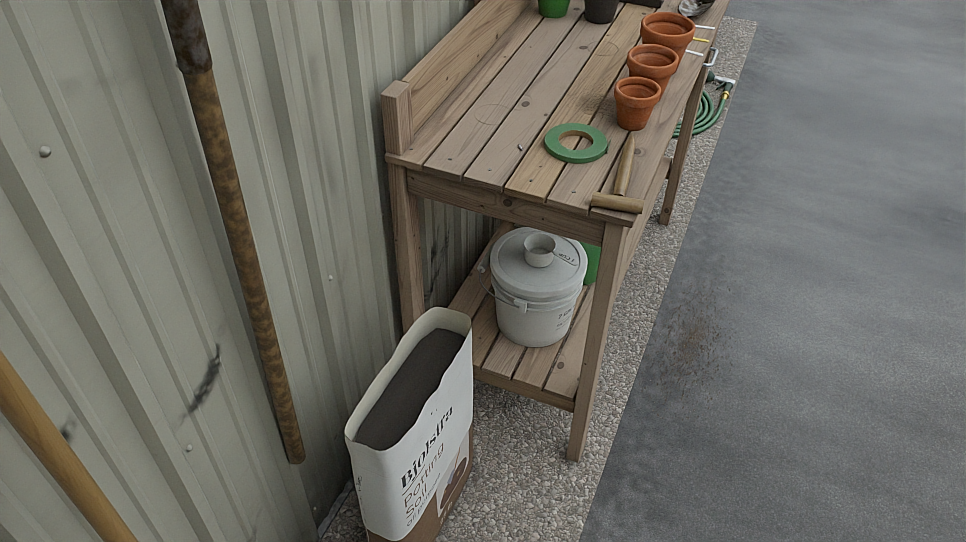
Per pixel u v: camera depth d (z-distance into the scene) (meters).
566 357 1.986
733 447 2.104
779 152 3.159
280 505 1.661
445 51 1.639
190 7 0.871
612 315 2.462
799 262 2.664
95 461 1.059
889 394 2.246
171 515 1.274
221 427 1.342
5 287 0.833
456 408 1.685
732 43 3.865
